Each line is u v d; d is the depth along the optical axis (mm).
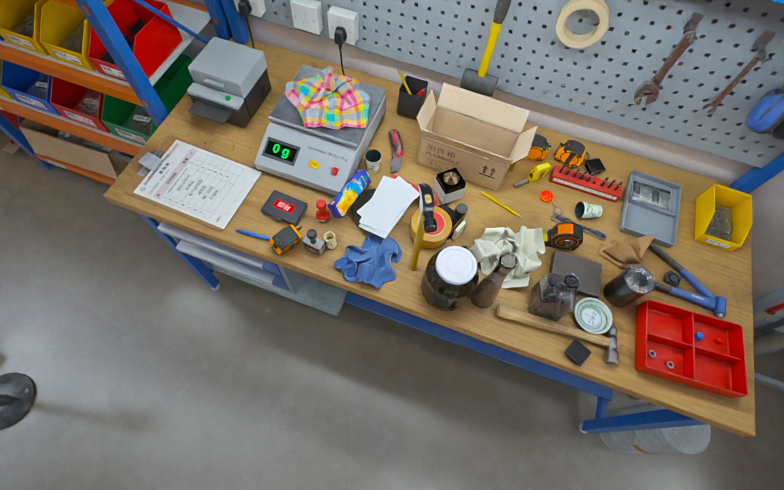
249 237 1165
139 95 1252
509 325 1087
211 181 1235
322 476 1619
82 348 1788
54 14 1276
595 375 1041
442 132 1326
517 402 1770
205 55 1255
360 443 1675
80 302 1874
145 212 1196
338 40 1261
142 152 1274
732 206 1263
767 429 1766
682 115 1147
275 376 1773
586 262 1149
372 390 1765
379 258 1144
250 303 1907
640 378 1043
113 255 1979
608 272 1166
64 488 1566
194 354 1798
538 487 1635
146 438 1650
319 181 1203
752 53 960
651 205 1264
